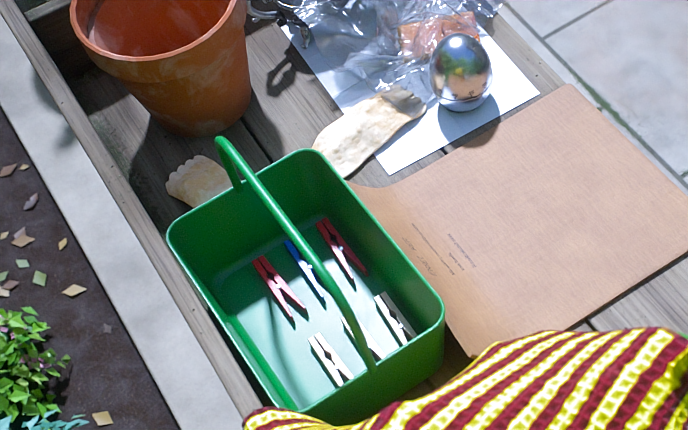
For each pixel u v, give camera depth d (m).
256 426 0.721
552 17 2.215
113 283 1.899
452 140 0.991
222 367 0.753
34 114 2.134
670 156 1.994
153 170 1.015
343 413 0.810
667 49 2.131
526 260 0.908
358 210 0.873
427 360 0.829
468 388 0.629
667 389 0.597
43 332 1.892
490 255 0.915
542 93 1.009
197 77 0.946
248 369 0.889
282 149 1.011
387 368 0.794
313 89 1.046
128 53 1.018
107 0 0.988
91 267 1.955
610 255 0.900
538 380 0.624
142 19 1.023
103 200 2.001
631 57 2.132
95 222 1.976
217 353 0.760
